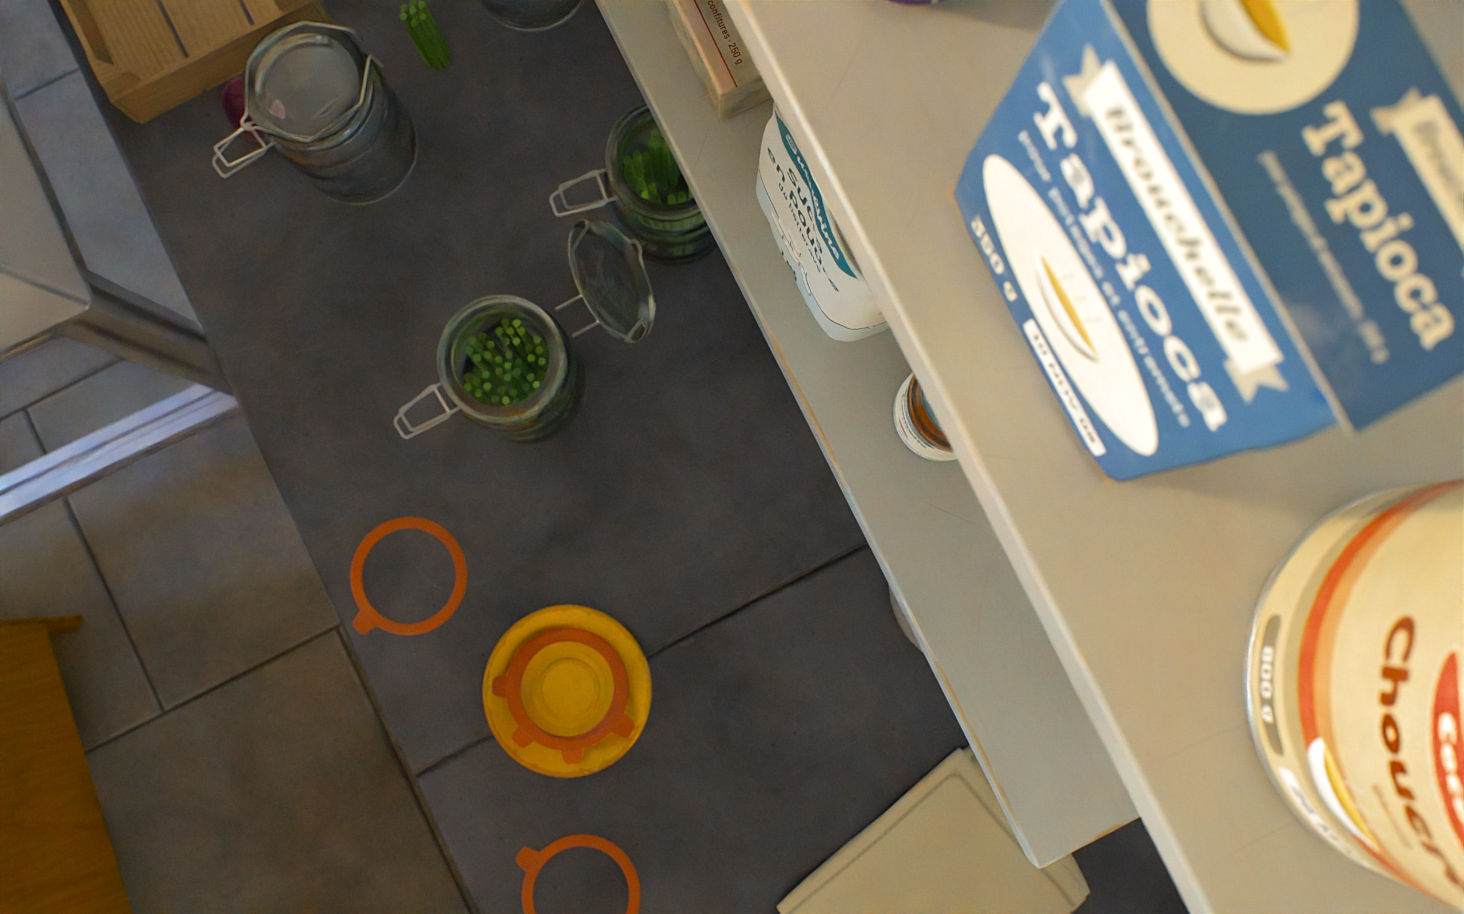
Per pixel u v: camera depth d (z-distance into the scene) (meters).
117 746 2.026
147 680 2.039
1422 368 0.217
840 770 1.177
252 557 2.049
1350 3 0.222
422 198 1.218
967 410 0.358
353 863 2.013
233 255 1.214
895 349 0.662
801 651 1.186
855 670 1.184
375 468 1.198
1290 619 0.330
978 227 0.349
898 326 0.369
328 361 1.206
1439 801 0.261
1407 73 0.221
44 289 1.173
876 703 1.182
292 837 2.016
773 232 0.652
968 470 0.371
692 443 1.200
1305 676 0.316
